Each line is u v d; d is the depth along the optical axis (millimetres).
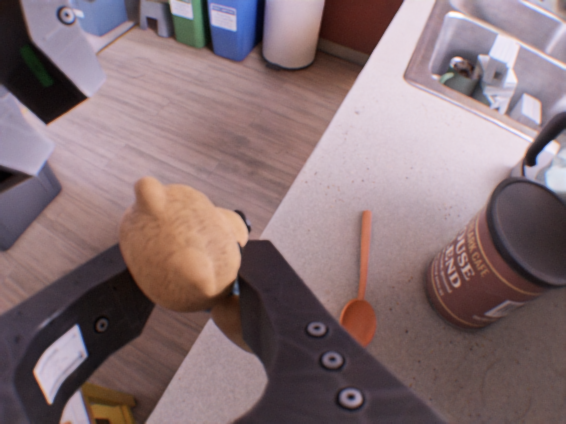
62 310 83
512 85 714
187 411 291
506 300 274
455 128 517
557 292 377
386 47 624
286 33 1809
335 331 76
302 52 1920
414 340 340
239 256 108
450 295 325
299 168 1628
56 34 74
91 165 1555
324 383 62
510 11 945
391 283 373
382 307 358
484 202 443
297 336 75
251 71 1993
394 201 432
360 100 530
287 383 63
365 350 70
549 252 245
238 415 293
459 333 346
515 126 536
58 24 74
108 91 1834
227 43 1951
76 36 79
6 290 1205
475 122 531
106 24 2102
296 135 1739
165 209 90
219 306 120
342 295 362
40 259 1290
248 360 321
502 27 995
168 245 87
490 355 334
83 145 1616
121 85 1865
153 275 87
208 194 1515
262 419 55
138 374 1108
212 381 308
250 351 130
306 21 1754
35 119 1695
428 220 420
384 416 55
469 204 439
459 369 325
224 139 1691
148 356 1144
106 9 2032
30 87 81
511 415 299
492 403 306
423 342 339
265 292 91
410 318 353
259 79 1957
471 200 443
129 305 105
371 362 67
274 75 1987
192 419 288
